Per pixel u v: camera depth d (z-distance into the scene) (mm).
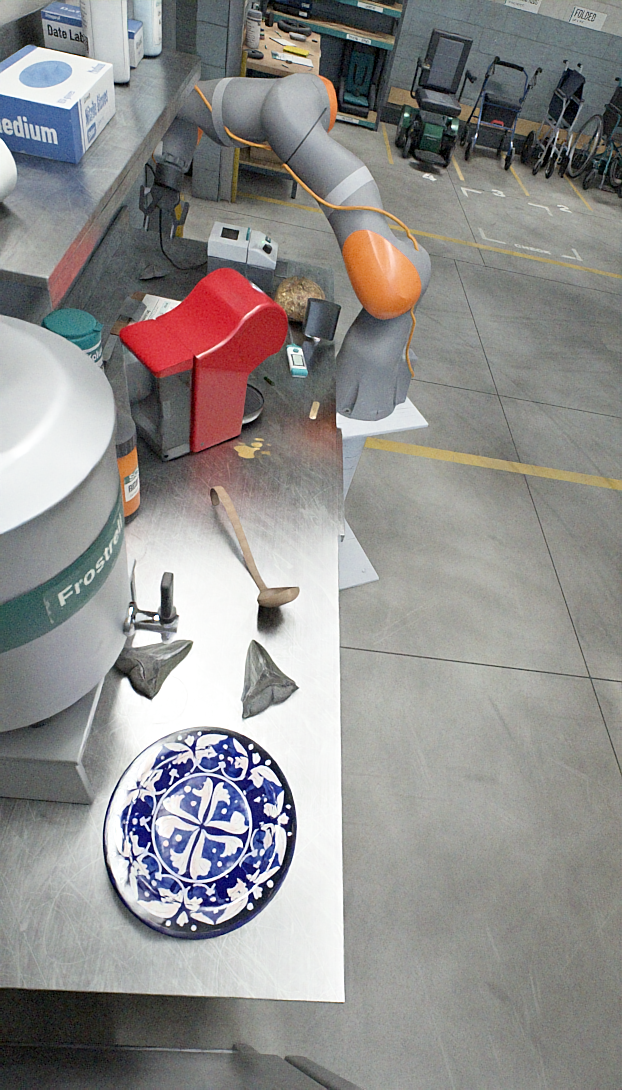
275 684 849
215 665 878
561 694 2024
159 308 1486
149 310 1471
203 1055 911
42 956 621
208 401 1085
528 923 1537
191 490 1103
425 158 5550
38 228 577
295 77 1190
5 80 671
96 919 651
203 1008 1301
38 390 405
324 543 1080
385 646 2015
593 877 1645
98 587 489
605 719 1992
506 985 1438
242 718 833
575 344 3822
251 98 1281
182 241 1764
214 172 4070
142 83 960
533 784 1791
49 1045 1102
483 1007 1400
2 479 355
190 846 705
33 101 646
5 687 484
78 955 627
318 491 1167
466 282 4134
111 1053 880
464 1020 1376
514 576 2350
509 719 1922
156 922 631
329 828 759
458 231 4763
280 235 4052
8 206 595
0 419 378
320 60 6131
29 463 368
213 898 662
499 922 1526
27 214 592
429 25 5877
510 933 1514
